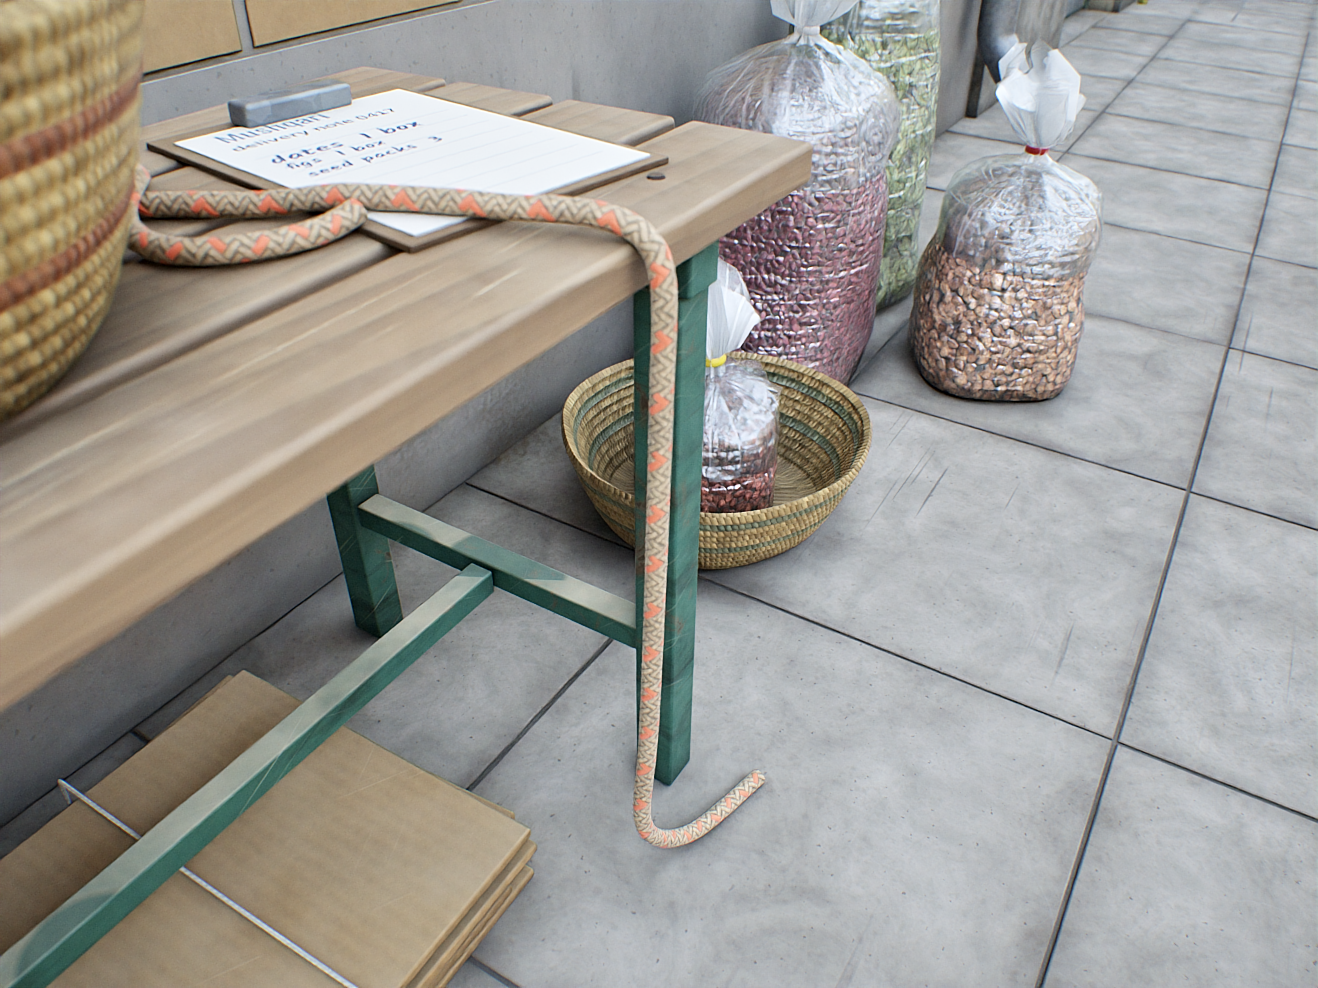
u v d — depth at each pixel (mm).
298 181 468
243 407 306
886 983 605
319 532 877
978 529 986
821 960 617
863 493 1033
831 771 740
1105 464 1084
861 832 696
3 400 278
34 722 683
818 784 730
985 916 642
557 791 723
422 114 566
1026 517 1003
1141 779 735
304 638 848
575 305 393
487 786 726
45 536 252
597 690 805
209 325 355
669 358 440
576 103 607
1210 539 977
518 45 899
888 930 634
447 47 825
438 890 575
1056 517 1003
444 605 677
